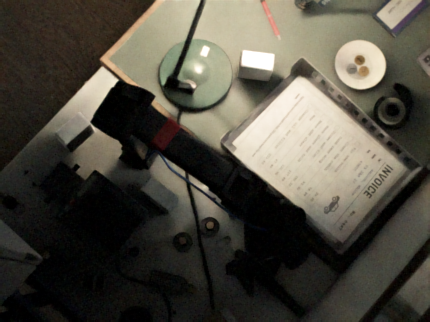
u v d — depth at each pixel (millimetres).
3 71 2579
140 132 1367
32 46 2594
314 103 1807
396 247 1456
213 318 1694
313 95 1810
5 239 936
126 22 2615
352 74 1831
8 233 1021
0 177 1780
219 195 1444
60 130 1708
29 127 2551
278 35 1835
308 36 1848
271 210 1457
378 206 1785
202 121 1810
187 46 1463
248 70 1763
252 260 1535
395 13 1847
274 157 1785
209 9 1853
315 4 1861
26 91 2570
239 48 1840
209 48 1813
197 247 1765
